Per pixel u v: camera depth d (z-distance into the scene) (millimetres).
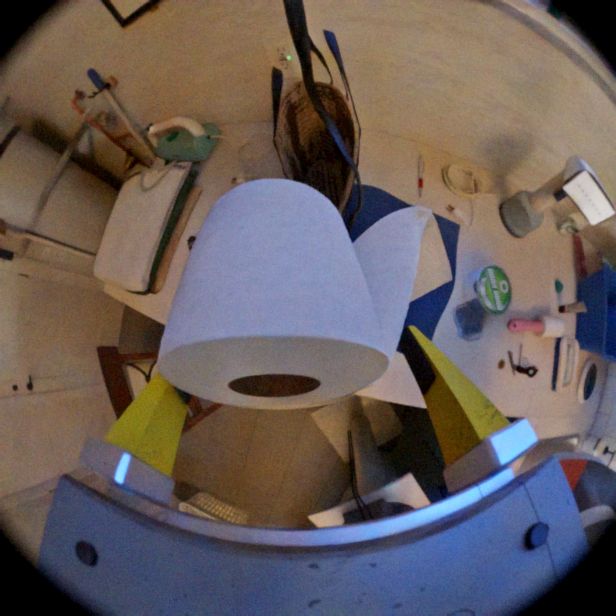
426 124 360
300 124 344
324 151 428
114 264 408
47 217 430
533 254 347
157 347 1469
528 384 311
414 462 769
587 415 215
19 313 543
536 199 254
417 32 144
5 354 406
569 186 131
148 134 408
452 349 362
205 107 450
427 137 399
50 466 526
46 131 331
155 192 418
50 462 545
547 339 314
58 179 424
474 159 386
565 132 126
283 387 84
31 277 624
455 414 55
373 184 428
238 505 1208
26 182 265
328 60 270
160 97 384
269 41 230
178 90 368
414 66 223
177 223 462
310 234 63
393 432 1149
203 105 441
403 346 98
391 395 370
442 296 378
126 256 401
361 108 387
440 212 399
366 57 240
